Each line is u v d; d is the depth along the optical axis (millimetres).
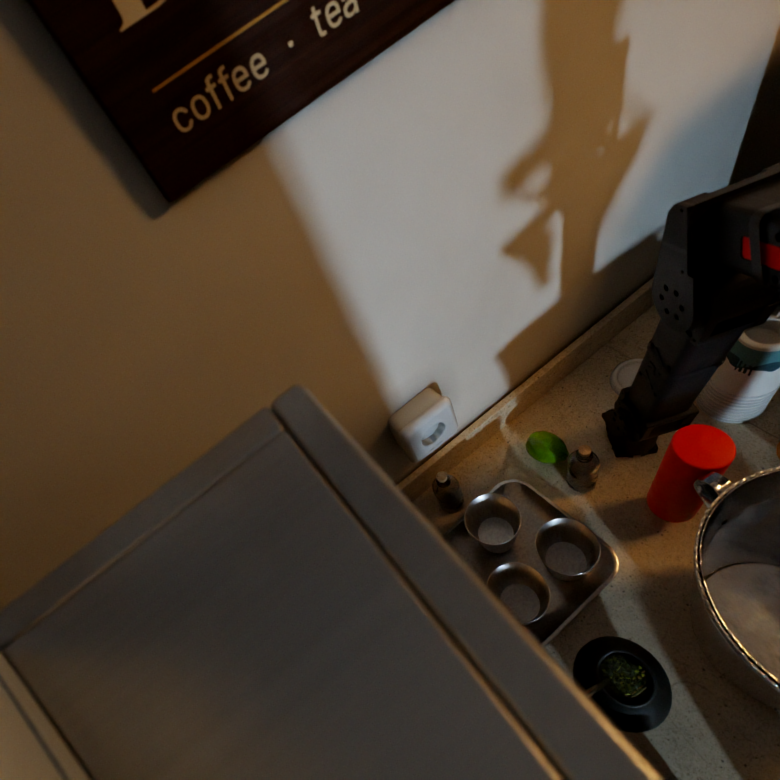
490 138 459
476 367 684
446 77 398
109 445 436
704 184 719
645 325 821
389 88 378
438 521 761
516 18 400
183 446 483
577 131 514
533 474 749
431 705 117
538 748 107
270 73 317
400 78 378
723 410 679
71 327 357
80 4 251
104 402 408
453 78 402
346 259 453
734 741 518
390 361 576
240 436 186
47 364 364
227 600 151
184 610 154
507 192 513
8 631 174
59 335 356
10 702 145
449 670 120
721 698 540
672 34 504
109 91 278
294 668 133
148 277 365
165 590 160
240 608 148
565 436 764
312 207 403
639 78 516
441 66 390
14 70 261
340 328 501
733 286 386
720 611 580
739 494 478
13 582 470
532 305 666
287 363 491
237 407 490
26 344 348
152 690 143
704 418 707
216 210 363
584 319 769
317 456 169
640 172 617
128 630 157
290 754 122
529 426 795
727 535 542
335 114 367
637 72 509
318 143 374
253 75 312
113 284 355
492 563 699
